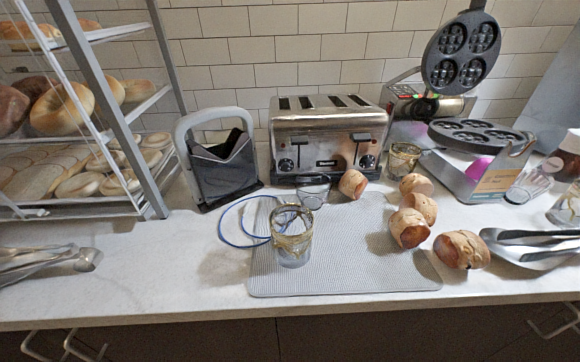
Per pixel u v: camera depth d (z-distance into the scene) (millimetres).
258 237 445
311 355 563
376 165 580
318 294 347
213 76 733
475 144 470
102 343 467
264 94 773
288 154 549
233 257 415
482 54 555
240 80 743
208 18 641
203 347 503
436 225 468
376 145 544
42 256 409
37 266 399
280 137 520
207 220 503
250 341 492
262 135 864
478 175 598
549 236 403
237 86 754
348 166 577
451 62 569
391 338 514
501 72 760
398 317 447
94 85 335
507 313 456
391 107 679
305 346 524
